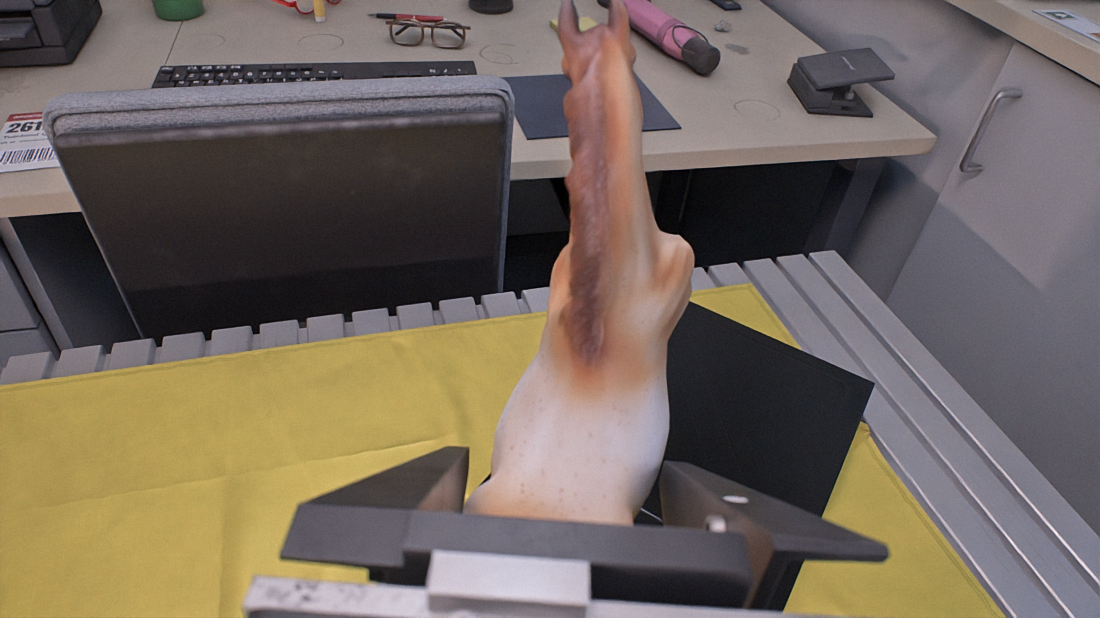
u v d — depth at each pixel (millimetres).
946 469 589
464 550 103
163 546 488
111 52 1051
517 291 1836
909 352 688
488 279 831
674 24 1140
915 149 1018
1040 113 869
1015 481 578
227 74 965
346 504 115
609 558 103
